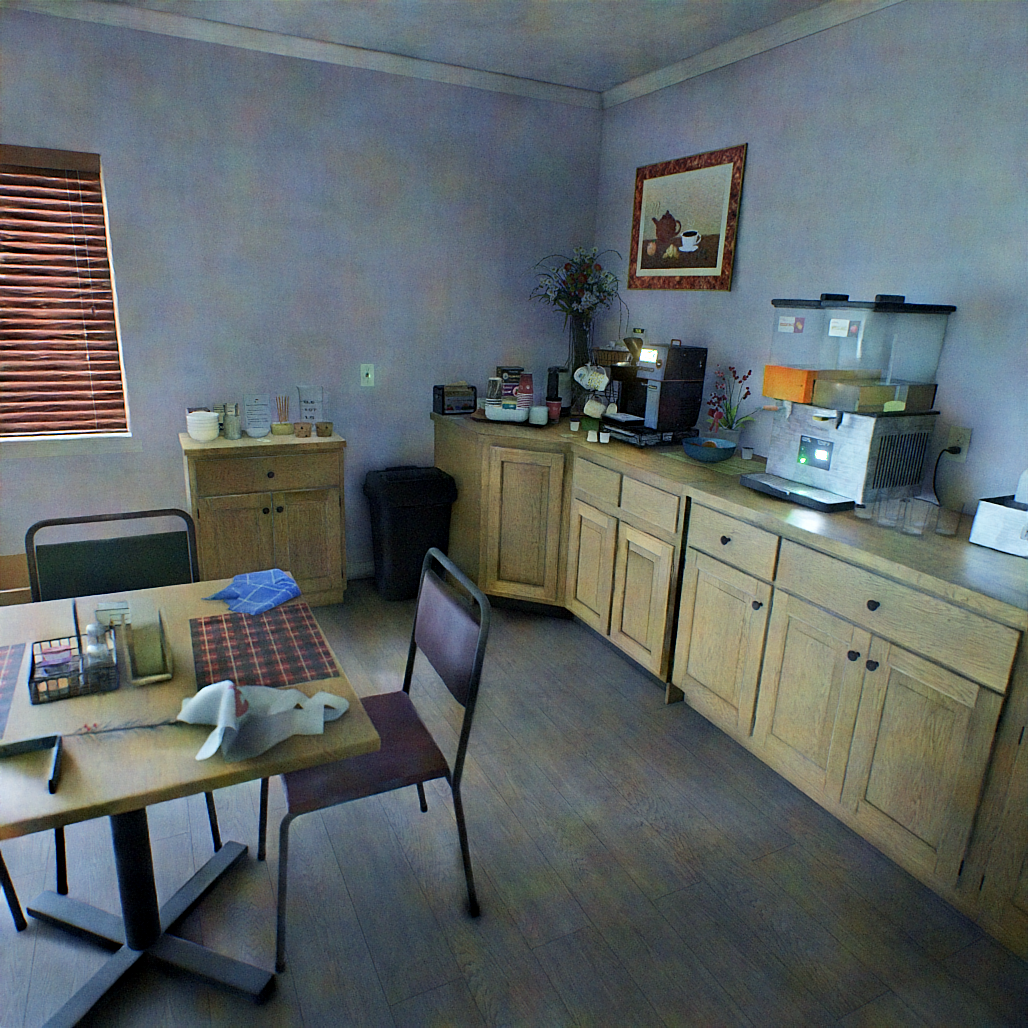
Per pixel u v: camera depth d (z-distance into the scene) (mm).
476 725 2724
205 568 3299
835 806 2303
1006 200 2197
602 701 2920
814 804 2362
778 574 2301
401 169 3590
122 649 1635
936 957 1817
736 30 2933
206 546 3275
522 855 2099
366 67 3391
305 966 1729
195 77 3116
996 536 2023
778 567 2299
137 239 3180
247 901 1905
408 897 1938
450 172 3699
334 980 1696
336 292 3609
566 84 3770
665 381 3223
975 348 2320
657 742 2662
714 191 3257
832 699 2165
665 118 3530
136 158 3100
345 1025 1593
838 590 2102
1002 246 2219
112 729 1308
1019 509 2089
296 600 1927
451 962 1754
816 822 2279
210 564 3304
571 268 4142
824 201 2771
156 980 1679
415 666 3136
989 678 1735
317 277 3551
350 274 3616
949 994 1719
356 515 3966
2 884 1733
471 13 2864
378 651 3254
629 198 3840
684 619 2740
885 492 2402
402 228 3668
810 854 2145
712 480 2702
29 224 3022
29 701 1420
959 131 2301
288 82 3275
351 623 3516
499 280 3970
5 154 2890
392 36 3157
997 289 2244
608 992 1693
